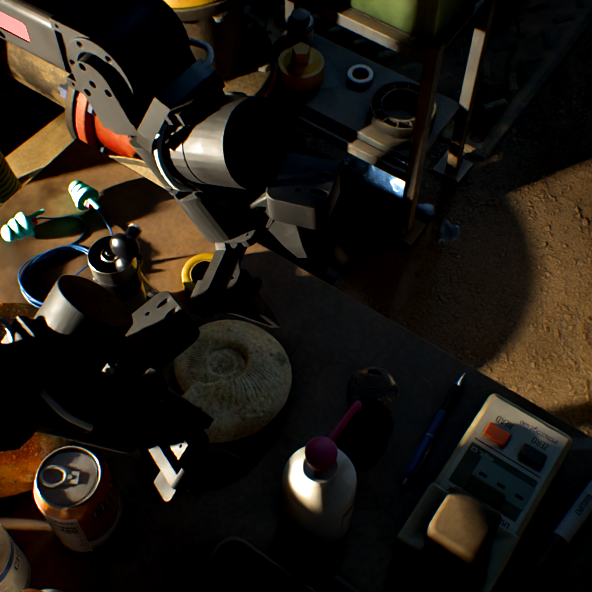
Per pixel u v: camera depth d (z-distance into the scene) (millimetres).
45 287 1015
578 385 1814
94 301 657
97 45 592
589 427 1765
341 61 2018
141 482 891
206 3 1416
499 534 813
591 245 2003
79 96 1785
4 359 647
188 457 698
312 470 778
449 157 2081
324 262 1971
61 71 1859
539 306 1916
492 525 775
